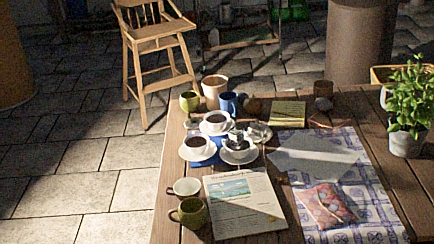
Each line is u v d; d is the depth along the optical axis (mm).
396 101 1573
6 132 3474
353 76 3161
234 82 3848
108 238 2429
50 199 2748
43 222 2581
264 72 3960
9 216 2649
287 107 1984
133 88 3922
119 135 3295
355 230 1351
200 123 1932
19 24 5411
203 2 5265
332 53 3196
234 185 1573
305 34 4616
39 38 5220
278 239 1413
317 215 1413
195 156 1730
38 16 5358
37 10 5319
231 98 1989
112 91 3909
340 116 1900
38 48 4945
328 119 1888
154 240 1395
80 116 3584
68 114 3629
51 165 3051
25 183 2906
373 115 1884
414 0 4871
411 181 1520
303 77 3816
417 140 1572
